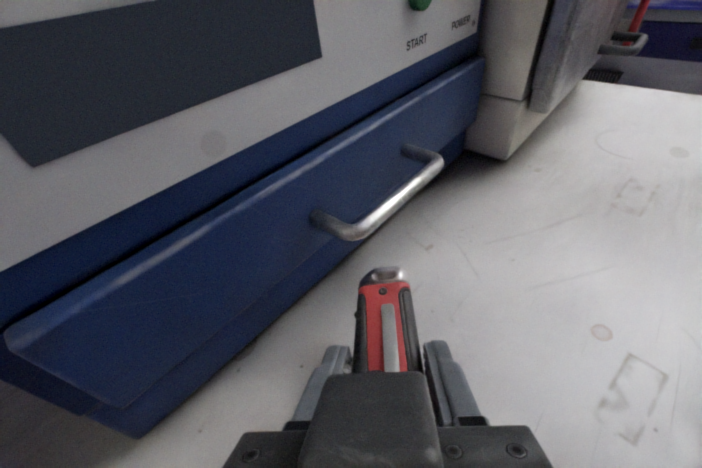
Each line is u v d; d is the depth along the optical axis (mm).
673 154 332
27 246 100
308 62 151
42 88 88
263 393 188
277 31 133
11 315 105
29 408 192
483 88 305
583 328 201
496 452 74
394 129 208
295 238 177
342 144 177
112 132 104
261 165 156
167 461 166
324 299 233
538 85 274
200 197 138
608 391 174
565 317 208
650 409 166
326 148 174
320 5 144
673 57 1145
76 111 95
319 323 219
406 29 195
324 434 60
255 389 190
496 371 186
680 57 1135
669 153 334
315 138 176
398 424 61
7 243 96
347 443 57
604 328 200
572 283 226
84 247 113
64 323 106
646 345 191
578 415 167
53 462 170
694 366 180
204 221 135
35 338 102
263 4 124
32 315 106
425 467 53
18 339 100
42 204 99
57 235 105
